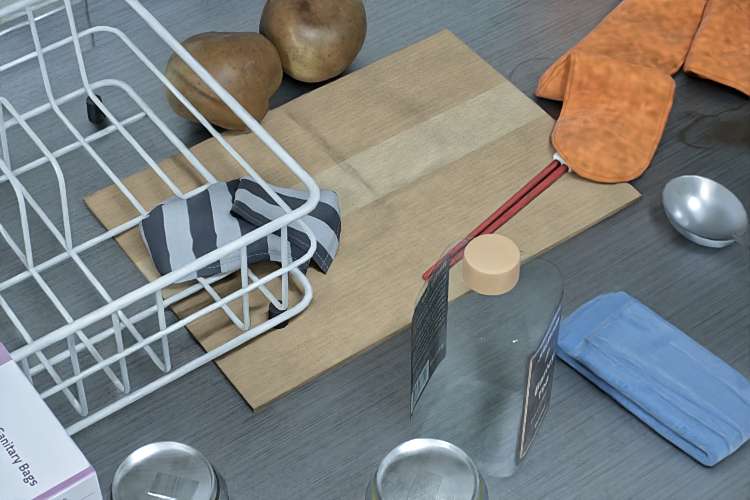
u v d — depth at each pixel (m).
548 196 1.108
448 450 0.817
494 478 0.946
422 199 1.107
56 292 1.055
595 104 1.155
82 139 1.127
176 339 1.025
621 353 0.985
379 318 1.030
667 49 1.216
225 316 1.033
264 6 1.193
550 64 1.217
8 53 1.188
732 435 0.941
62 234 1.093
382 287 1.049
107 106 1.187
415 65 1.210
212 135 1.163
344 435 0.969
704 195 1.096
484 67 1.208
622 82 1.143
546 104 1.184
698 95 1.189
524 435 0.919
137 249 1.076
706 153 1.144
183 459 0.814
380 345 1.020
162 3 1.253
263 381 0.994
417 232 1.085
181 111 1.133
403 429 0.972
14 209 1.111
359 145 1.147
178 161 1.137
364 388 0.995
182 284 1.053
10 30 1.176
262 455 0.959
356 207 1.102
